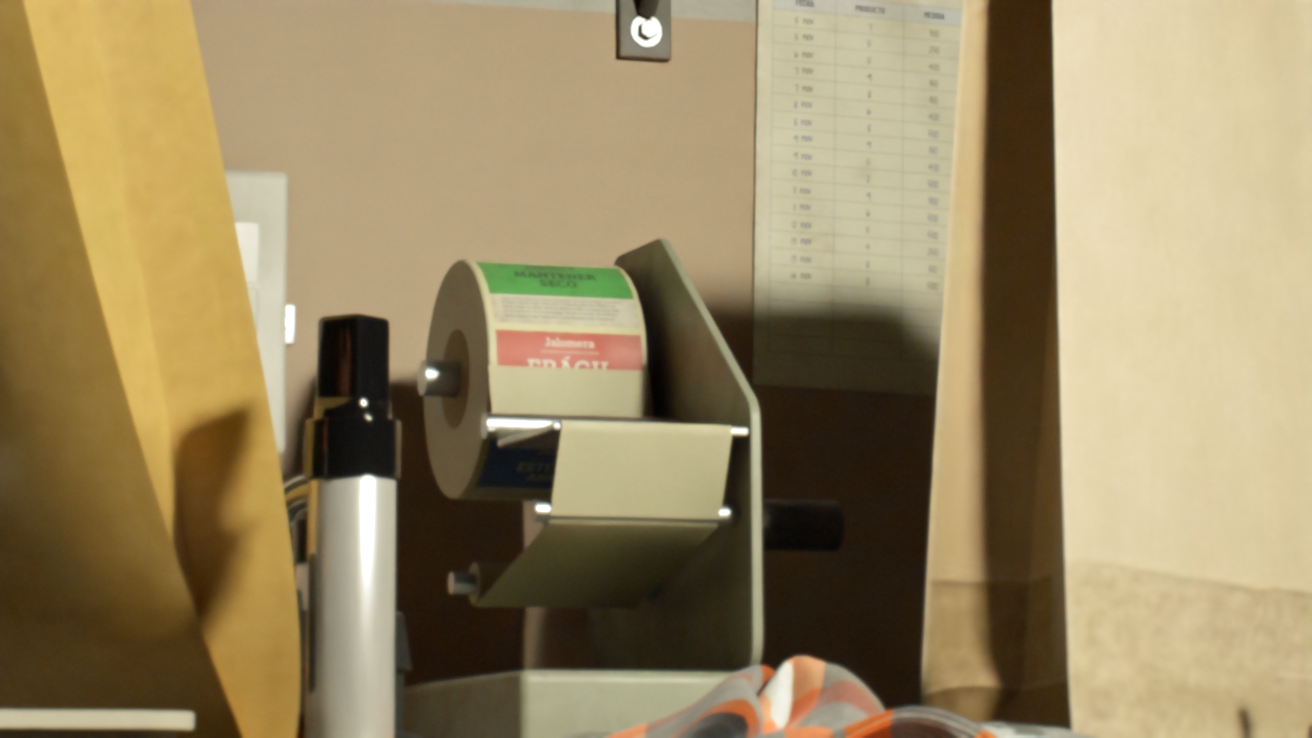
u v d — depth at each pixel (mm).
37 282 1080
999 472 1347
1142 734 1302
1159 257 1348
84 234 1075
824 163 1691
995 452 1349
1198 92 1373
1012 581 1333
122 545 1091
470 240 1633
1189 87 1370
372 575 1058
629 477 1382
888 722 1056
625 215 1658
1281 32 1417
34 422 1089
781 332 1669
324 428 1064
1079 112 1342
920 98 1711
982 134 1375
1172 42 1367
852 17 1708
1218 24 1387
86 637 1106
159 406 1105
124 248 1091
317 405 1072
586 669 1615
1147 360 1336
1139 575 1316
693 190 1670
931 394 1687
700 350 1448
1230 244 1372
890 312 1688
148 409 1097
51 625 1109
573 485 1376
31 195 1075
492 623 1606
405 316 1618
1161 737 1307
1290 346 1385
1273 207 1392
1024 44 1383
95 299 1076
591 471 1377
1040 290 1358
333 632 1054
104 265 1082
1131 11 1360
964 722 1052
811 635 1651
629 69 1671
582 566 1427
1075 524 1303
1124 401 1327
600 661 1538
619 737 1169
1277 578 1356
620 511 1384
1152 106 1357
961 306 1364
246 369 1113
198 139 1107
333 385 1072
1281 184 1398
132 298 1094
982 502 1346
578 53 1664
